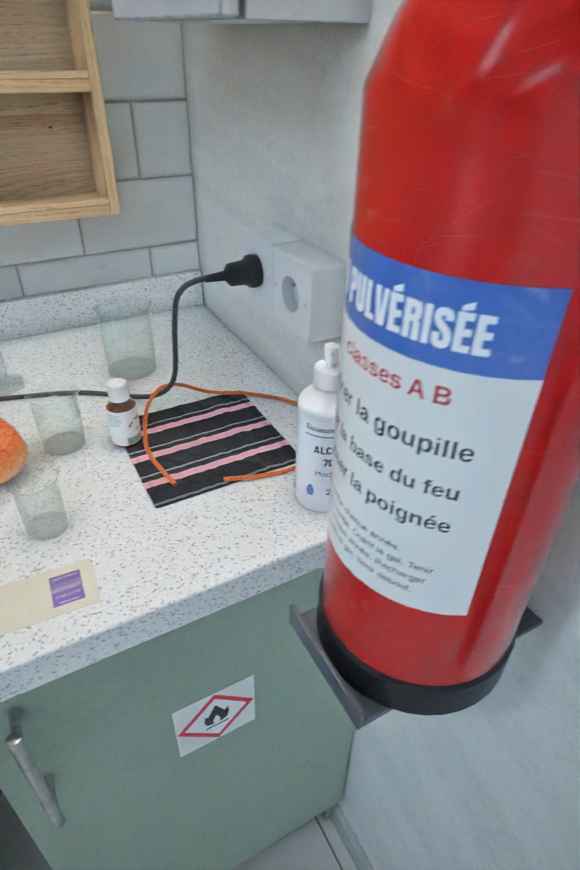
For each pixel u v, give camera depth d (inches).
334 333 24.00
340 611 15.25
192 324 36.20
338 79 19.86
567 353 9.06
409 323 9.57
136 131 31.87
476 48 7.34
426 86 7.81
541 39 6.98
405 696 15.03
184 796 28.88
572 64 6.95
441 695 14.83
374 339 10.38
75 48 27.49
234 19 16.61
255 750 30.04
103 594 18.79
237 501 22.62
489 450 10.18
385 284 9.67
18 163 29.68
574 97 7.02
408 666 14.43
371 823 37.54
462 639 13.57
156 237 35.50
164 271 36.91
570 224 7.84
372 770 34.79
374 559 12.99
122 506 22.27
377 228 9.47
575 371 9.33
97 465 24.34
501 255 8.26
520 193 7.74
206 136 31.26
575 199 7.65
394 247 9.24
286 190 25.11
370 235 9.72
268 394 28.98
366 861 40.05
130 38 29.42
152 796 27.26
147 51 30.09
